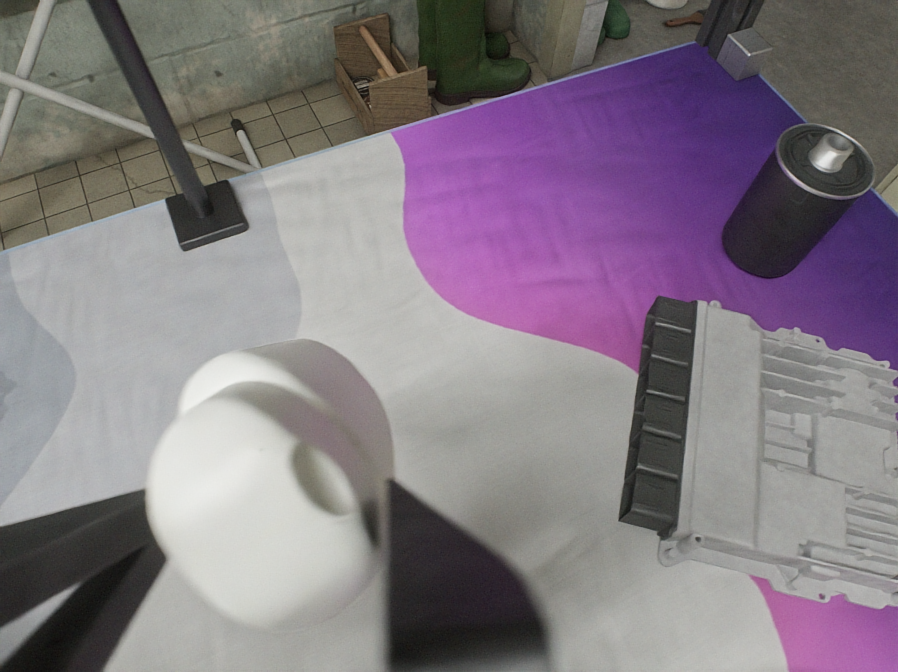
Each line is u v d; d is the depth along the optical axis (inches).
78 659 4.08
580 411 19.64
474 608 2.92
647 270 22.35
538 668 2.60
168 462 4.54
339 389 7.30
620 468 18.82
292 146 61.76
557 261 22.33
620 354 20.67
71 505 17.46
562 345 20.72
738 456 17.48
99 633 4.30
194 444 4.53
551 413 19.56
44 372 19.33
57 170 58.93
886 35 75.93
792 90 69.79
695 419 17.85
